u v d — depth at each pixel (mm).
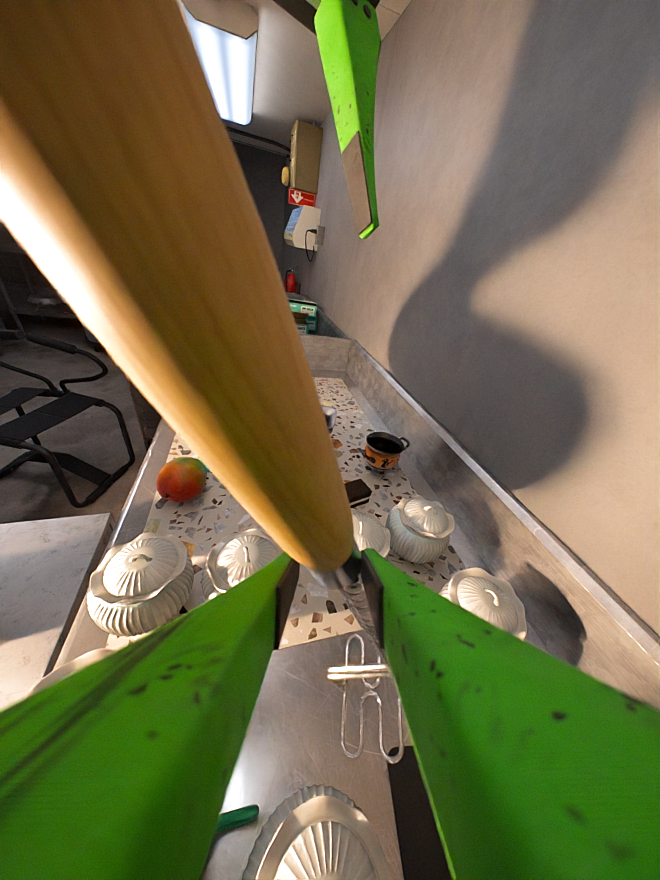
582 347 477
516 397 595
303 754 361
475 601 440
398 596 53
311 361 1445
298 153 1991
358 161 124
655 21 385
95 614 379
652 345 395
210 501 662
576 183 480
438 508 593
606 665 430
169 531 583
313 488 52
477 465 677
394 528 581
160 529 583
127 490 1777
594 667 445
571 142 486
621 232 425
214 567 430
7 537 589
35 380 2628
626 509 426
